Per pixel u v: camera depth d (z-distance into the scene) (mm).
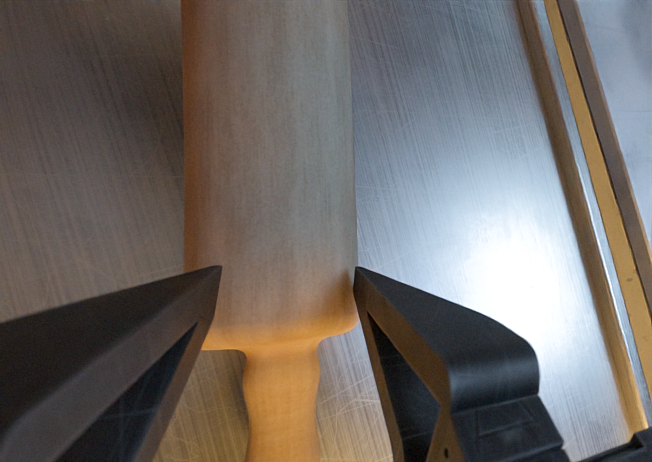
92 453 68
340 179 125
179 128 129
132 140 122
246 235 104
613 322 224
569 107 226
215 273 97
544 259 211
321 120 121
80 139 116
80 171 115
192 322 86
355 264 129
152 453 76
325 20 128
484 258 189
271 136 110
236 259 103
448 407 69
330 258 117
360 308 117
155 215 122
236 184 105
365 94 166
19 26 113
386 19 178
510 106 214
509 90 215
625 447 83
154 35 129
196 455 119
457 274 179
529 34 227
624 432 227
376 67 171
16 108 110
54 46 116
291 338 108
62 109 115
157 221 122
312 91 120
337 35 132
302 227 112
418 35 186
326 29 128
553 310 210
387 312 95
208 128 107
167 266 122
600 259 223
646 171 253
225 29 110
